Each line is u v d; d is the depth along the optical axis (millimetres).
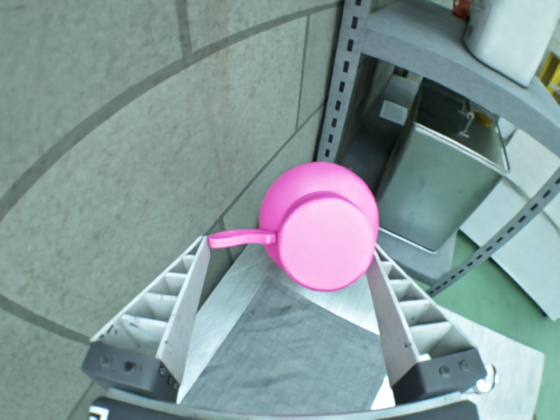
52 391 135
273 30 231
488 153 452
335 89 439
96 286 170
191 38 153
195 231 283
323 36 342
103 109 123
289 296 372
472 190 502
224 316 350
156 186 197
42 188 104
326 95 487
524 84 301
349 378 304
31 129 85
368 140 1000
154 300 95
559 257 922
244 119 271
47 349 129
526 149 860
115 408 51
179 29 140
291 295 373
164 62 145
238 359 314
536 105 271
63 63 86
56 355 139
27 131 84
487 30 284
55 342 137
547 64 1552
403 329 86
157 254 234
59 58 82
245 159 316
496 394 264
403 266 698
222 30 174
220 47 183
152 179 189
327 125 506
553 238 929
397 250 718
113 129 136
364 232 105
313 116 474
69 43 82
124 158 155
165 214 222
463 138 470
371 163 922
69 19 75
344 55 382
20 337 104
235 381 296
